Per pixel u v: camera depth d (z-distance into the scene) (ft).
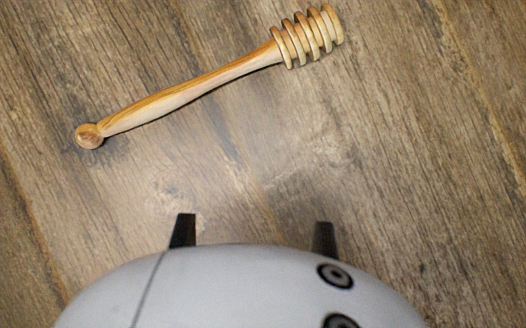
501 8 0.906
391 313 0.257
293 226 0.903
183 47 0.908
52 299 0.904
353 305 0.246
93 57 0.908
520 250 0.901
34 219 0.906
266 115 0.906
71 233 0.905
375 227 0.903
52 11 0.909
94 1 0.909
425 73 0.905
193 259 0.265
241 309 0.228
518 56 0.905
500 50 0.905
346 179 0.904
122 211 0.905
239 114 0.906
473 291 0.901
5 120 0.908
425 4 0.906
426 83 0.905
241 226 0.904
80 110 0.907
